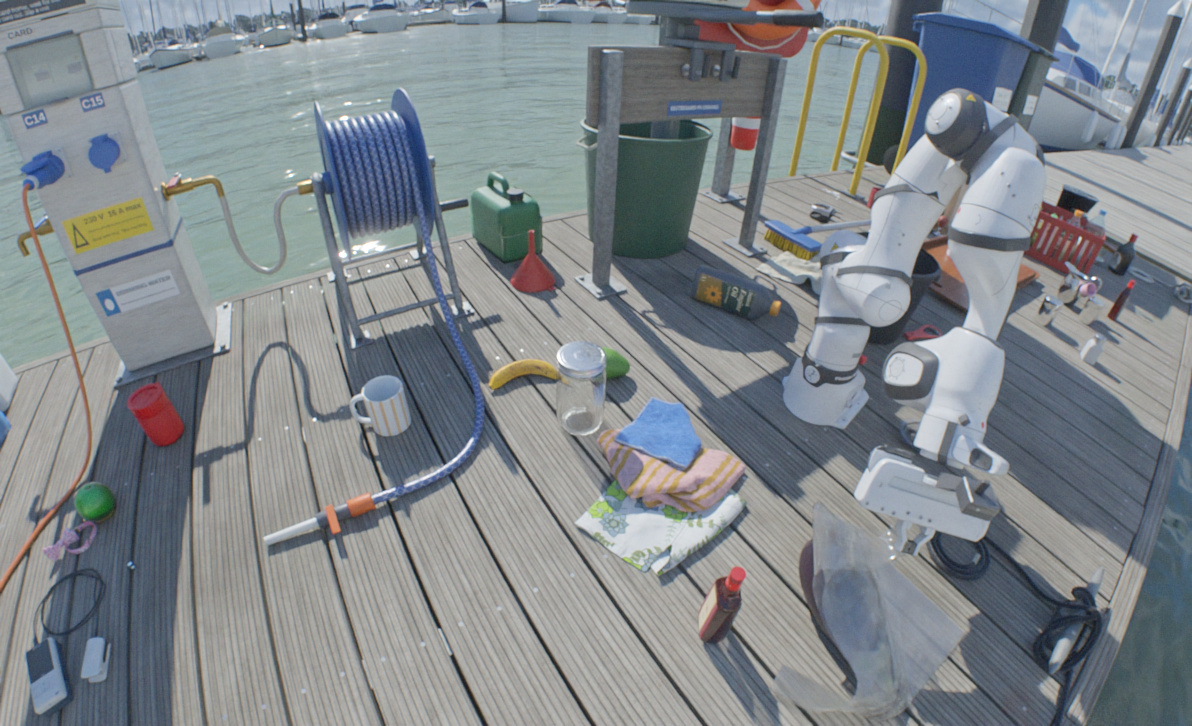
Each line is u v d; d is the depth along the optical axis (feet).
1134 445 3.185
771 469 3.083
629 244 5.205
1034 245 6.179
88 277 2.958
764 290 4.267
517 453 3.147
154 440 2.891
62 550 2.210
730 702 1.966
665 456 2.988
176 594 2.154
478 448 3.166
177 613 2.072
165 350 3.608
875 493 1.995
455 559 2.529
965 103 1.904
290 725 1.784
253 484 2.802
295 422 3.252
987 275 1.952
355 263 5.113
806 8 5.290
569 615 2.313
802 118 7.846
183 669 1.854
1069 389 3.769
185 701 1.737
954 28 6.661
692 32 3.976
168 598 2.127
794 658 2.118
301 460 2.990
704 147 4.750
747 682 2.038
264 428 3.185
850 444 3.254
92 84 2.464
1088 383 3.851
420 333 4.132
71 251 2.795
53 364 3.585
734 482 2.957
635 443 3.079
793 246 5.520
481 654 2.129
